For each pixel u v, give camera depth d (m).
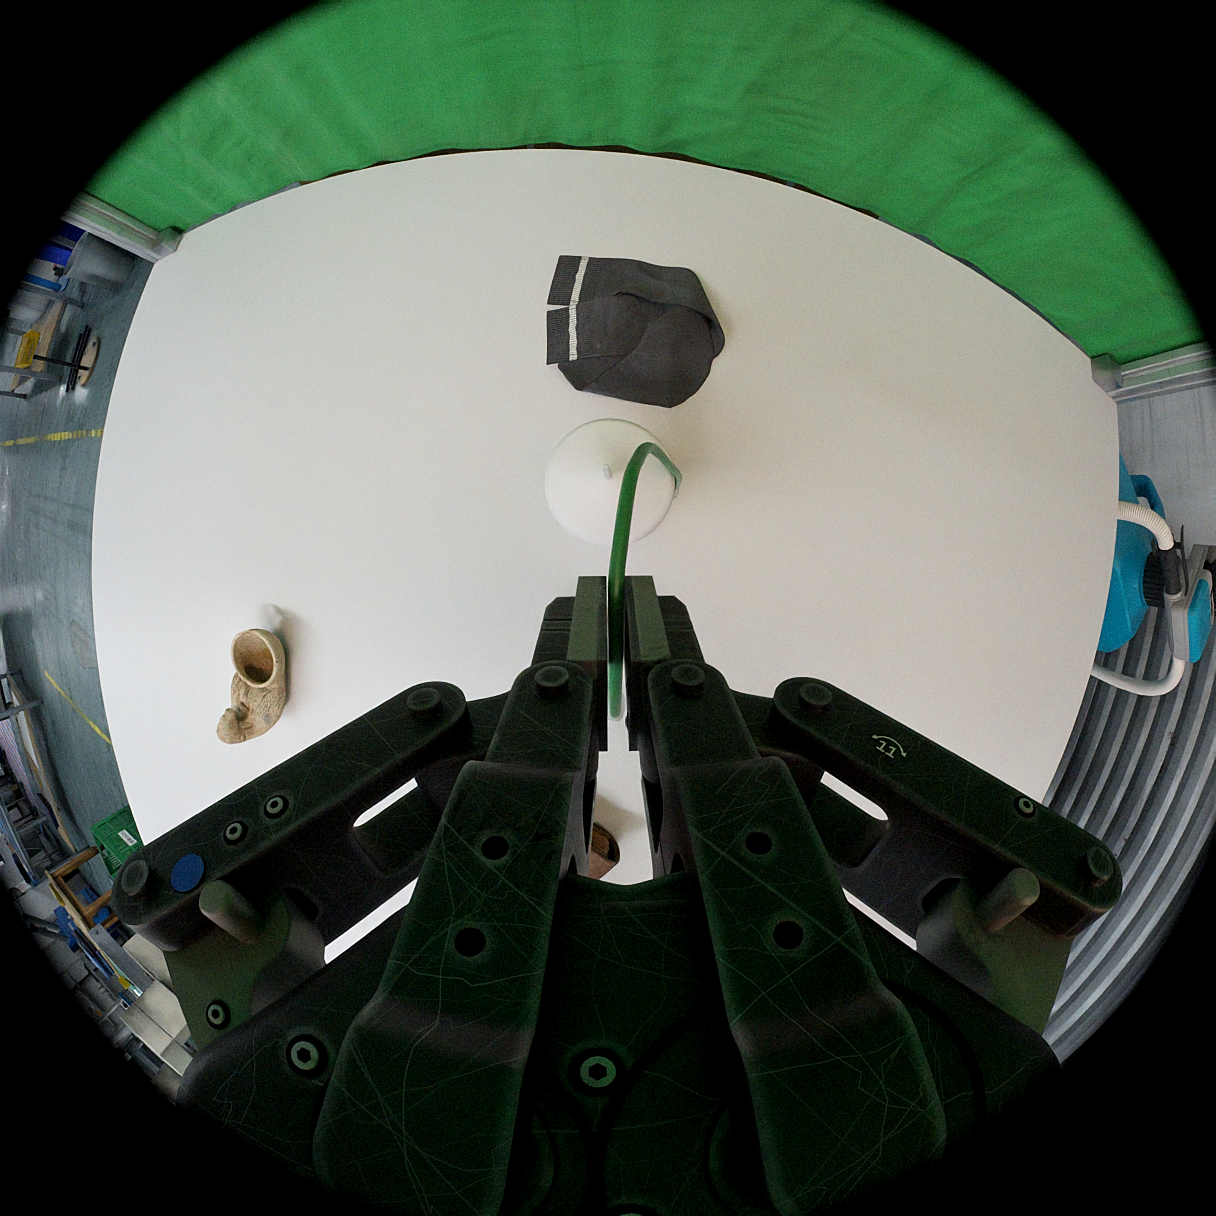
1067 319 0.245
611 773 0.370
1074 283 0.192
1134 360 0.206
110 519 0.378
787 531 0.333
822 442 0.321
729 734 0.051
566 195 0.299
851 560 0.333
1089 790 0.608
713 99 0.199
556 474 0.213
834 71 0.128
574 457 0.209
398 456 0.343
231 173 0.231
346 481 0.349
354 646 0.370
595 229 0.305
